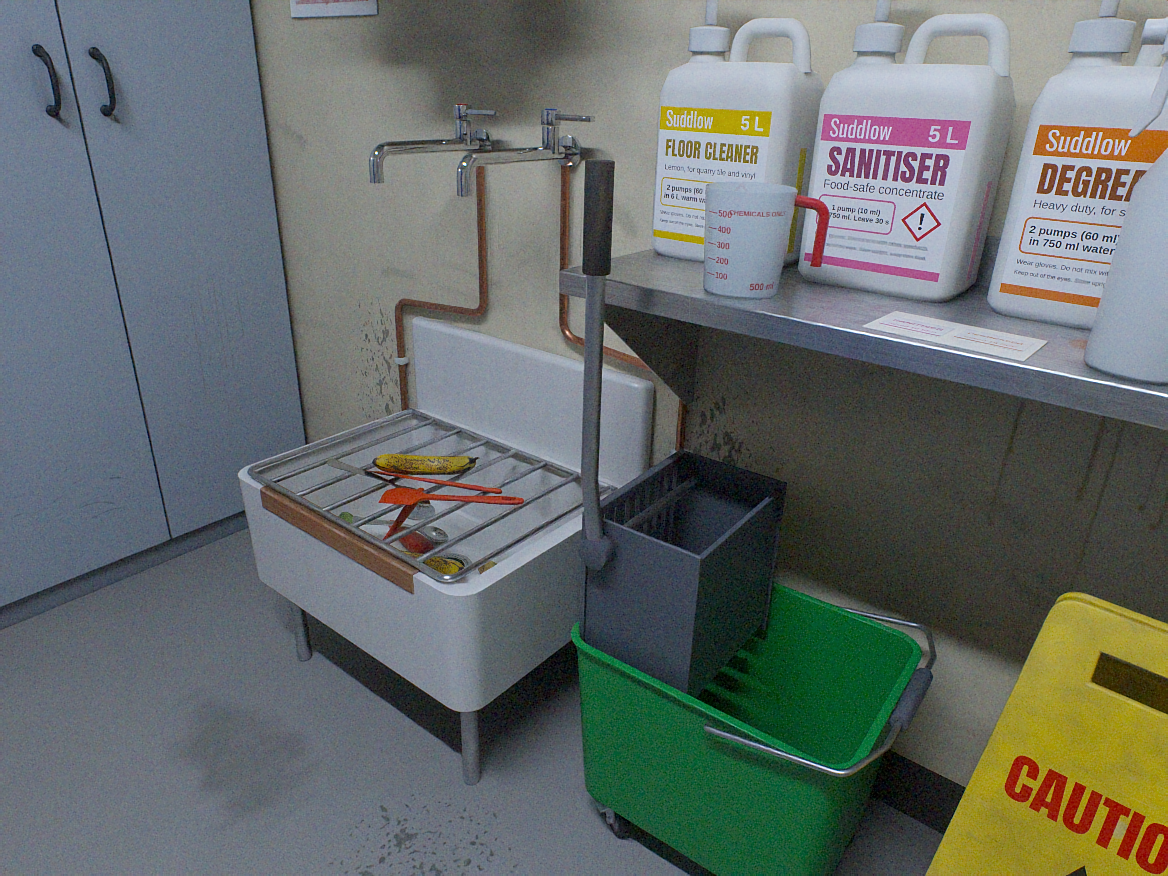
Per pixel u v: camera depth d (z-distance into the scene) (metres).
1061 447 0.986
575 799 1.307
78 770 1.333
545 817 1.273
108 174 1.566
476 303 1.564
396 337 1.725
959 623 1.139
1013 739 0.843
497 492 1.334
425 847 1.218
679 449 1.334
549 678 1.570
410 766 1.360
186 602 1.762
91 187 1.549
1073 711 0.806
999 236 0.958
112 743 1.388
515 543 1.209
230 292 1.827
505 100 1.365
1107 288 0.673
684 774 1.065
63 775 1.323
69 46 1.459
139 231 1.639
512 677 1.248
